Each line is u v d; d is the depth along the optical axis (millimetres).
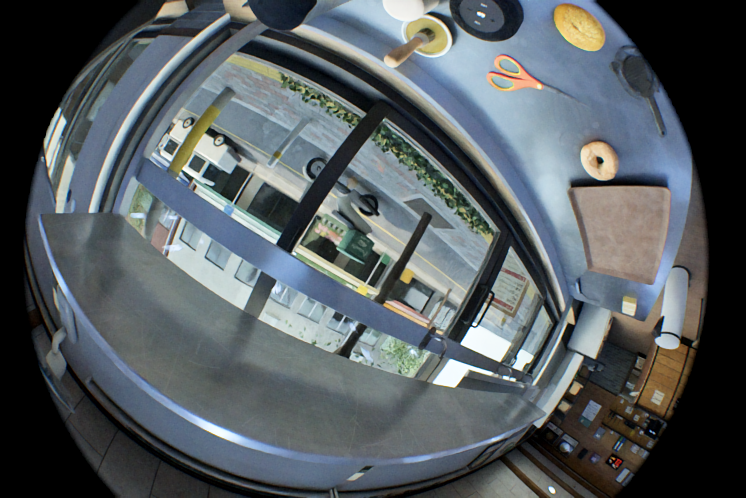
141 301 109
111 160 177
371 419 187
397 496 765
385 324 309
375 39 235
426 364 622
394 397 260
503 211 588
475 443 193
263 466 389
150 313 111
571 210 320
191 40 159
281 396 153
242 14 186
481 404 363
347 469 492
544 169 302
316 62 366
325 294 274
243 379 142
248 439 88
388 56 169
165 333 112
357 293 288
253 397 130
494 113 278
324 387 206
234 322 213
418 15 109
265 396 141
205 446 317
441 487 936
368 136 443
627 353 1119
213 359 136
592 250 334
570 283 564
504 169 365
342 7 166
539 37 72
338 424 156
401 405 245
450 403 314
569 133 180
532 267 737
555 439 1603
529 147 287
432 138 488
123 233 138
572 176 248
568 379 841
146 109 203
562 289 583
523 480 876
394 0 94
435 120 453
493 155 349
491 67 185
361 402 212
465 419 265
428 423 220
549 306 963
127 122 166
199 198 201
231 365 147
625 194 136
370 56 247
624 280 254
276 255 247
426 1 87
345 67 369
